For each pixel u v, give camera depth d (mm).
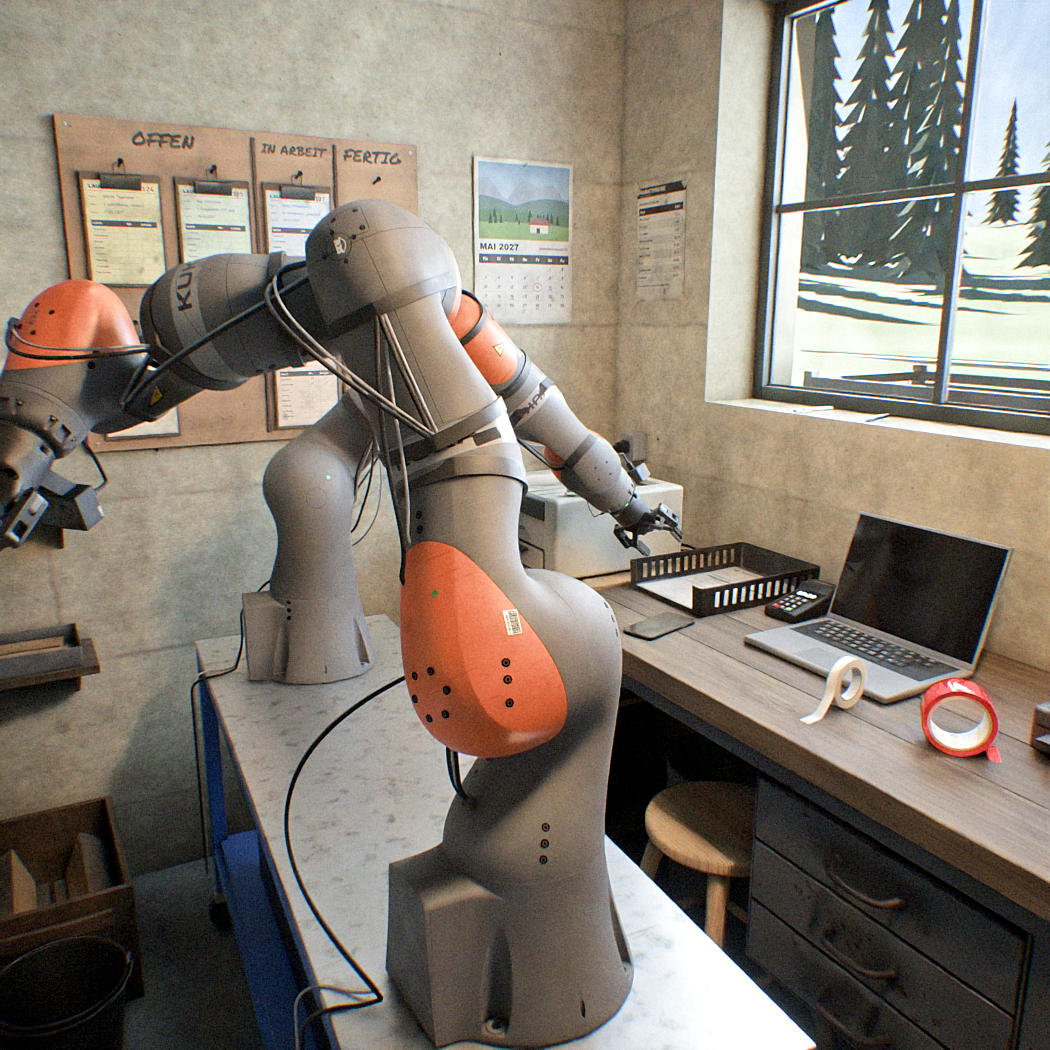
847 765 1303
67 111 1907
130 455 2099
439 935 890
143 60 1956
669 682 1627
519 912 901
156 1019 1844
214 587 2253
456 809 954
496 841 904
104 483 1125
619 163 2569
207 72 2020
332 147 2167
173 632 2226
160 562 2179
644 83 2445
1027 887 1066
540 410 1844
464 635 827
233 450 2210
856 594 1824
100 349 970
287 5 2072
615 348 2685
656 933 1064
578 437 1861
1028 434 1780
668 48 2347
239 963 2001
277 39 2076
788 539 2169
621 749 2423
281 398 2217
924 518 1838
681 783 1868
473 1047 900
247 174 2088
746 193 2306
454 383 894
